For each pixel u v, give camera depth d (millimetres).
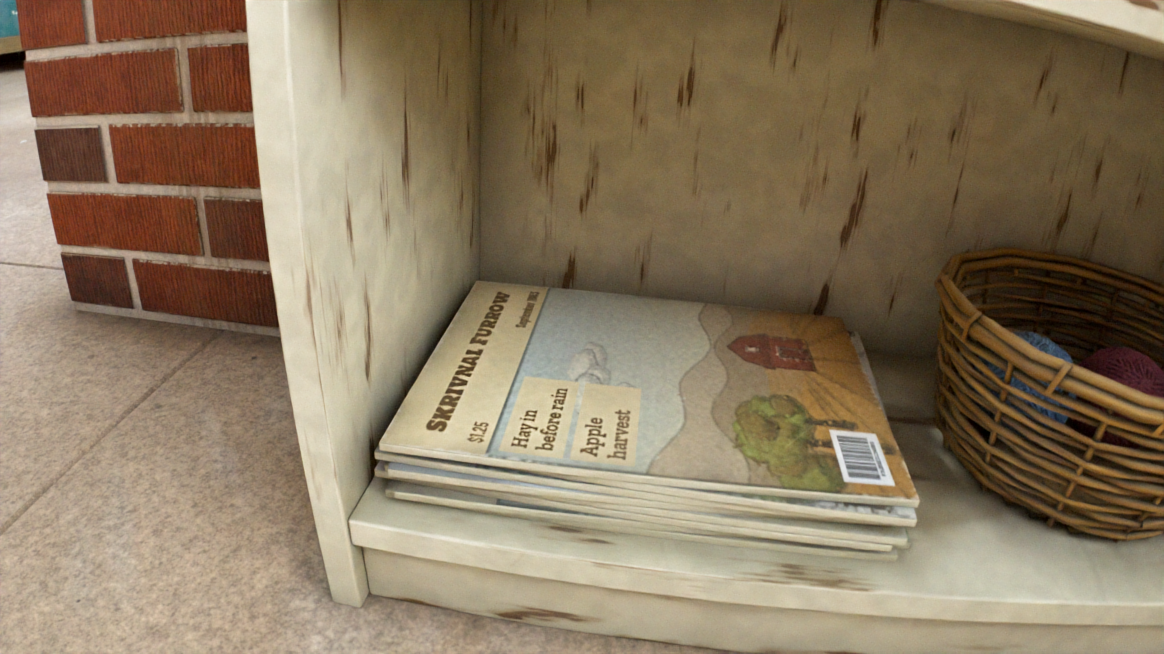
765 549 357
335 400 336
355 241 337
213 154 589
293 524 451
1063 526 371
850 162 494
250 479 487
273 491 478
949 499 395
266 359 635
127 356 625
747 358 454
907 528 372
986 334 355
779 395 416
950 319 396
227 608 383
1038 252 469
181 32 537
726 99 488
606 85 497
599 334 473
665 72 486
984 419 372
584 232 553
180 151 592
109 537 420
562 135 520
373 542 367
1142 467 308
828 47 458
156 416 544
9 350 620
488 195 551
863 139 484
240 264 642
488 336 463
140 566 402
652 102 498
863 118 477
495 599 387
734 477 347
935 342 548
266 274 639
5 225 951
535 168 535
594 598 374
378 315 379
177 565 407
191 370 610
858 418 397
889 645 362
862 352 480
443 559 364
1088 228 480
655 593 352
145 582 391
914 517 329
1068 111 443
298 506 467
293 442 529
